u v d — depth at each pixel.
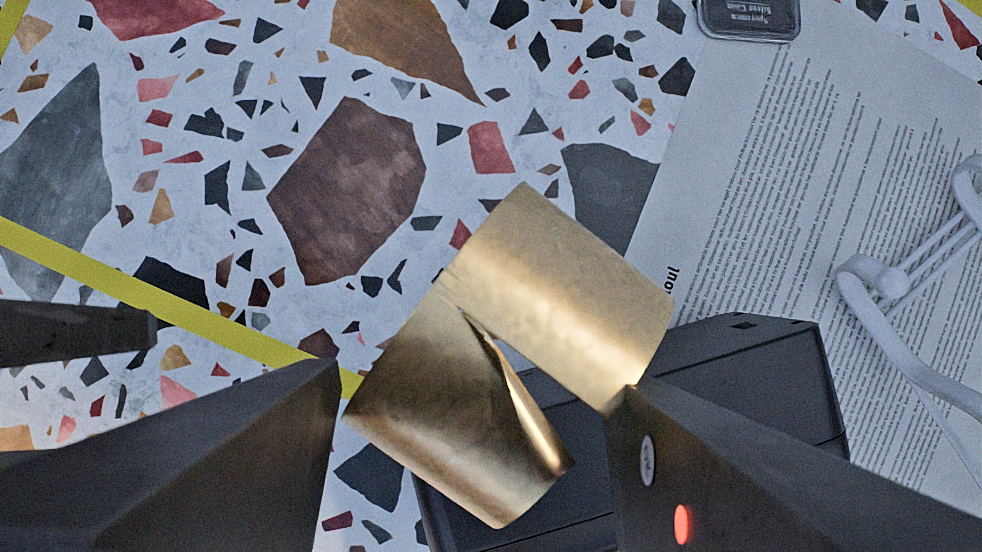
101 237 0.342
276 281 0.350
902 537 0.052
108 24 0.341
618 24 0.364
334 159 0.352
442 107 0.357
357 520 0.354
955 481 0.383
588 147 0.363
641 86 0.365
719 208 0.369
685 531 0.087
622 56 0.364
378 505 0.355
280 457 0.098
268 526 0.092
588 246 0.139
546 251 0.133
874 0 0.377
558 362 0.126
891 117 0.378
